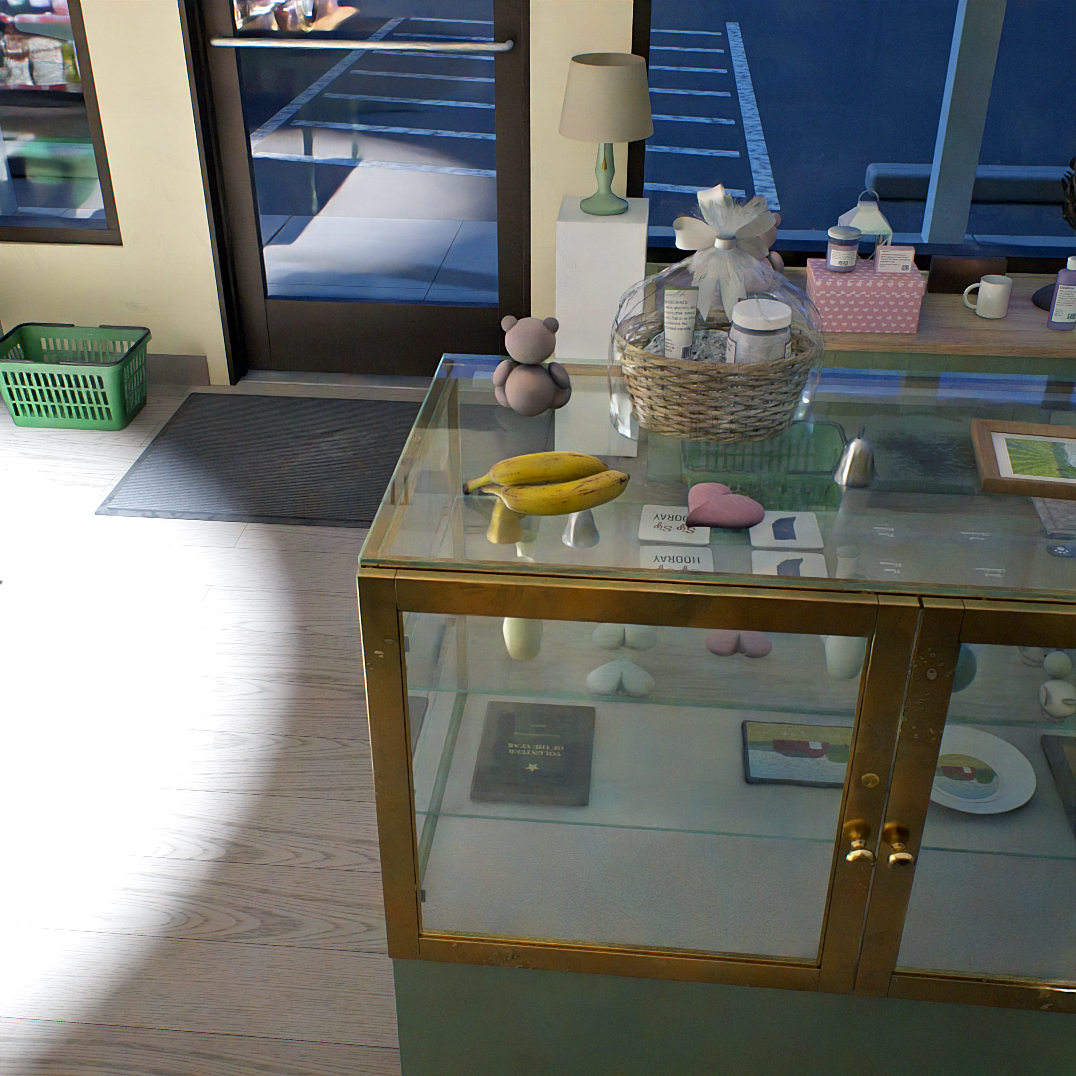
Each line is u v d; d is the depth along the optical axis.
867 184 6.080
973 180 5.229
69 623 2.984
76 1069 1.954
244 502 3.467
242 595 3.086
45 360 4.181
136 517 3.415
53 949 2.153
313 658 2.864
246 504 3.458
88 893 2.260
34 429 3.879
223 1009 2.047
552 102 3.611
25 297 4.077
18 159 6.322
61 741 2.618
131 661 2.855
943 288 3.594
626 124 3.239
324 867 2.312
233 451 3.732
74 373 3.753
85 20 3.626
